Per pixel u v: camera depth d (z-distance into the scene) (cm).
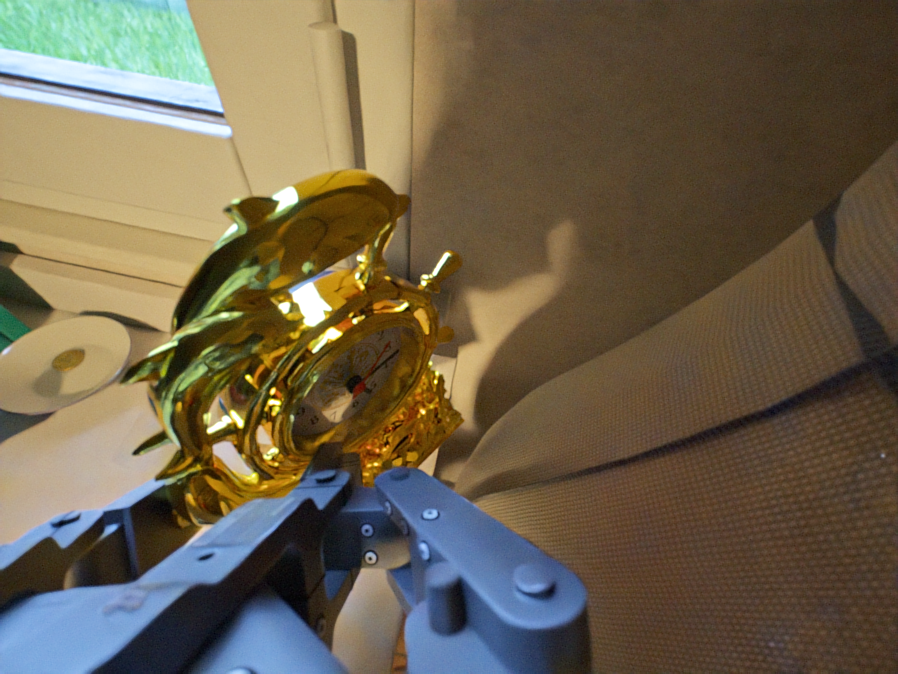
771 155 18.3
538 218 23.3
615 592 9.3
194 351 7.4
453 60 17.7
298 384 10.1
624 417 11.0
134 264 29.8
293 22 16.3
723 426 7.7
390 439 17.5
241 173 22.9
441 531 6.2
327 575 8.5
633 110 17.9
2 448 30.8
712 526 7.5
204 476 9.8
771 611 6.4
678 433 8.9
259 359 9.5
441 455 57.7
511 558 5.2
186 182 24.0
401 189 23.5
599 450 11.3
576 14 15.7
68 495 29.2
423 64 18.1
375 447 17.0
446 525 6.3
